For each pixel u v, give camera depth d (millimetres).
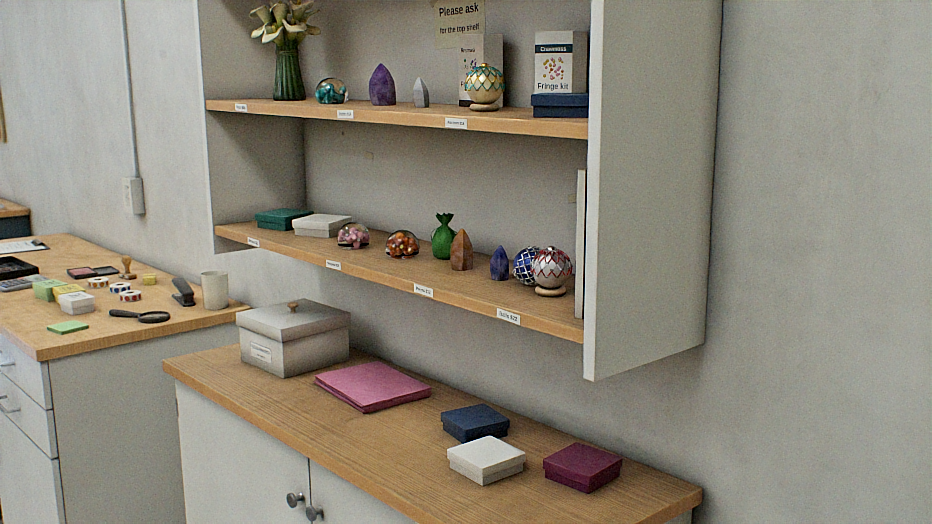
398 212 1993
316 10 2010
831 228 1261
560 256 1452
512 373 1810
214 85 2069
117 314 2491
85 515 2372
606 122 1203
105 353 2339
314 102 1907
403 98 1919
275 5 1920
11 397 2507
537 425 1735
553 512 1400
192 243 2865
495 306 1416
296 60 1995
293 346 2003
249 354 2091
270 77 2159
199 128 2705
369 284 2147
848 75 1211
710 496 1486
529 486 1486
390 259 1747
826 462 1320
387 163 1997
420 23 1840
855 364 1264
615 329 1287
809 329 1309
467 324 1893
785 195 1305
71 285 2670
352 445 1649
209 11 2033
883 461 1254
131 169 3155
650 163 1279
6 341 2456
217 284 2543
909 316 1197
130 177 3113
